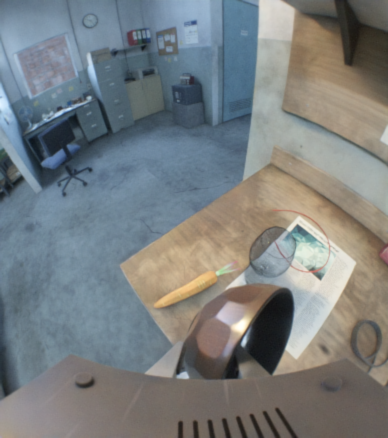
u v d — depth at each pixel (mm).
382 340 226
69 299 1150
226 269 386
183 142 2490
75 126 2803
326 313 298
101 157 2434
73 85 2314
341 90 292
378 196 361
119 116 2825
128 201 1787
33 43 1334
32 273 1278
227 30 1723
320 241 409
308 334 278
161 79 3014
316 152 468
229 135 2577
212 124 2794
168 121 3076
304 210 477
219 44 1836
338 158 418
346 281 334
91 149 2663
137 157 2318
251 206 496
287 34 300
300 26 252
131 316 1093
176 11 1664
